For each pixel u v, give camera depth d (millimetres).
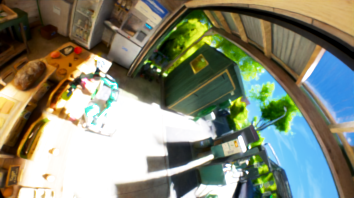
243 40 1251
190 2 774
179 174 1652
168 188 1258
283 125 8240
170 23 1295
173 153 1920
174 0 1366
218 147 2054
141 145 1467
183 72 2686
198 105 2829
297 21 110
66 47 460
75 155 506
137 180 1007
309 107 391
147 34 1510
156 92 2655
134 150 1307
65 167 214
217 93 2438
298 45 379
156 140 1791
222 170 1647
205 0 491
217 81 2008
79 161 571
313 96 391
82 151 668
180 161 1916
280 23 183
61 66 404
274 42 679
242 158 1484
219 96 2595
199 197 1523
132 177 987
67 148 284
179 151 2092
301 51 377
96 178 615
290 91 584
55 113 290
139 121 1728
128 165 1069
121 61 1819
